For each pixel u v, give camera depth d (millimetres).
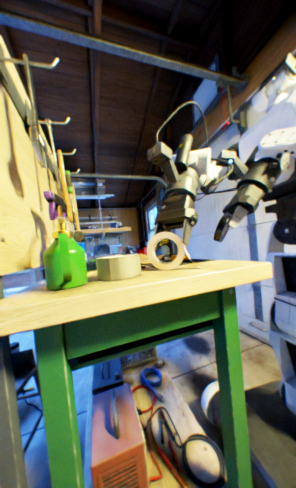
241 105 1340
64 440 264
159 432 586
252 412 668
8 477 249
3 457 247
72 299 225
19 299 239
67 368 275
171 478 467
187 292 281
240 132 1373
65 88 2086
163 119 2691
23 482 265
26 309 208
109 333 297
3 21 851
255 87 1265
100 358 325
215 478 458
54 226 412
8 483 249
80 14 1585
